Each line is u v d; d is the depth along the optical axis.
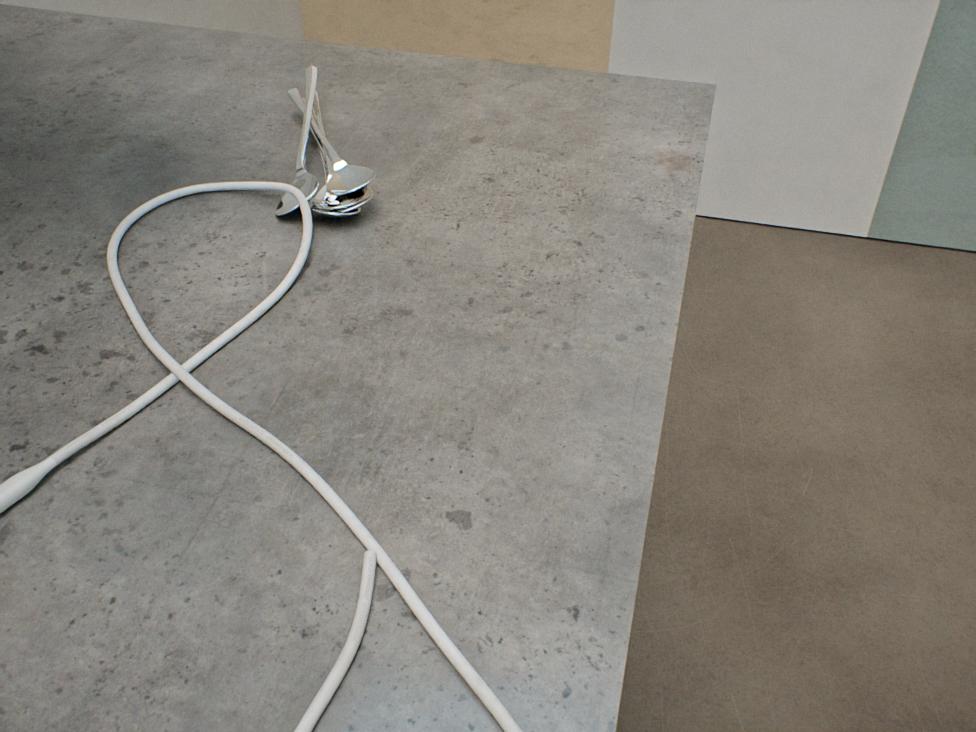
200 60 0.696
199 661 0.332
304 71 0.684
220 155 0.593
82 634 0.340
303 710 0.318
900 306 1.819
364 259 0.511
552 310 0.480
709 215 2.037
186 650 0.335
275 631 0.341
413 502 0.385
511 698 0.322
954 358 1.708
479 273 0.503
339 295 0.488
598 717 0.317
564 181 0.573
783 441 1.551
